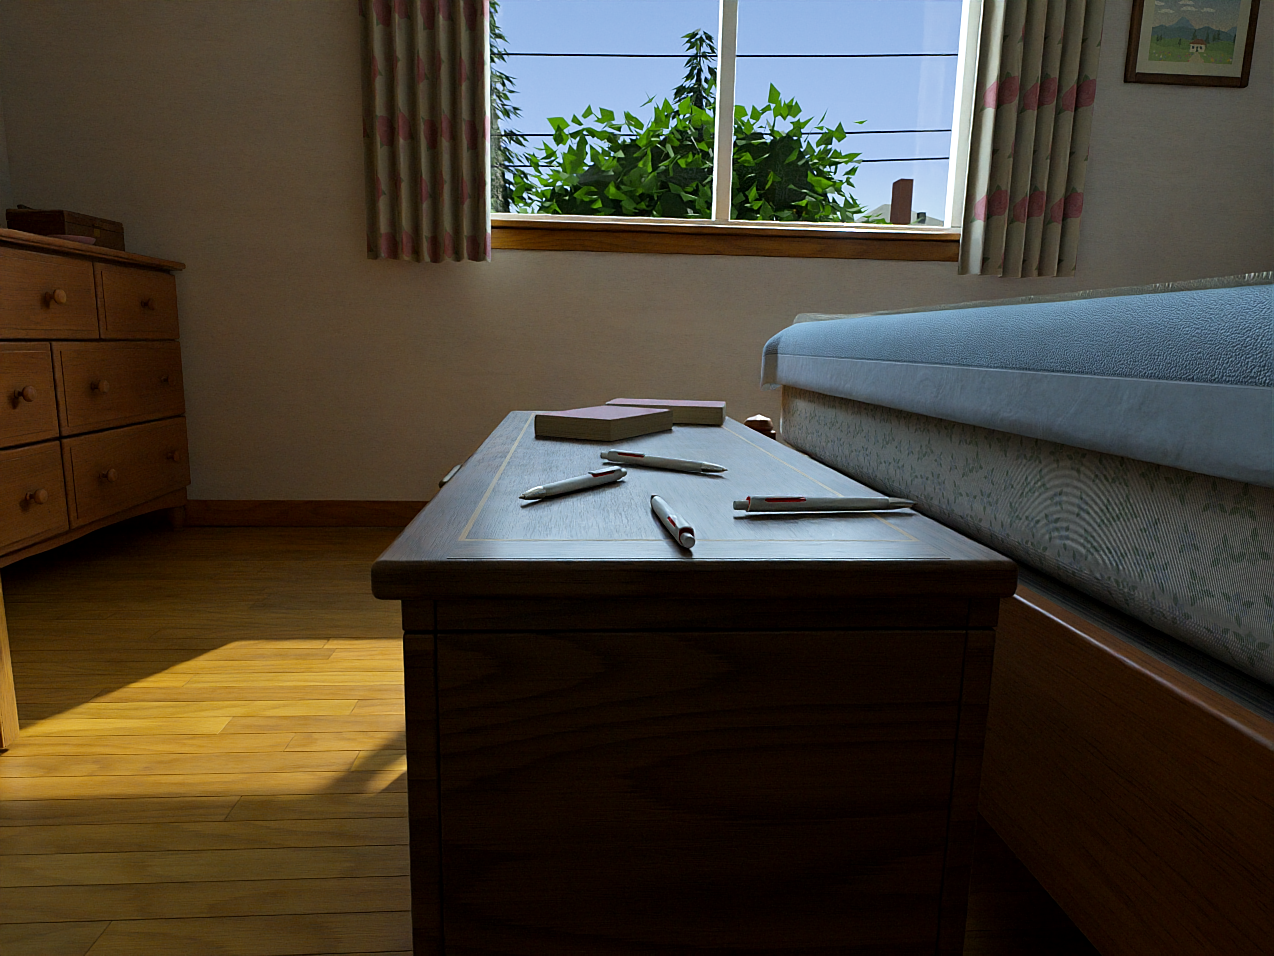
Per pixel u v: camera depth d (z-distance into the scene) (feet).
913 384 2.982
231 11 7.450
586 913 1.598
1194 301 1.735
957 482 2.740
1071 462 2.112
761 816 1.588
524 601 1.477
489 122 7.476
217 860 3.022
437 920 1.577
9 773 3.586
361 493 8.311
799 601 1.515
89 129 7.537
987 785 2.230
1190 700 1.502
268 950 2.586
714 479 2.319
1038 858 1.984
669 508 1.729
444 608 1.468
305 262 7.879
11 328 5.408
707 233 8.001
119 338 6.714
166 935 2.641
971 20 8.274
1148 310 1.846
